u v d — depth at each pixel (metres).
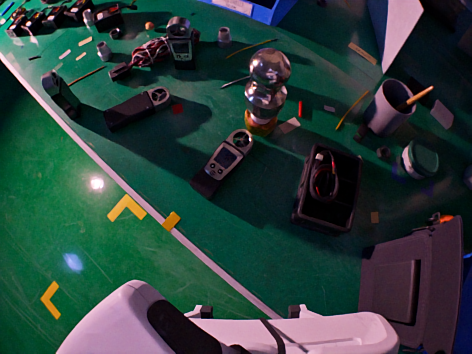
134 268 1.246
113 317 0.083
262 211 0.472
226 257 0.456
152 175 0.500
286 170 0.488
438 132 0.491
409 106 0.424
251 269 0.448
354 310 0.415
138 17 0.620
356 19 0.590
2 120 1.546
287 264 0.446
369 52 0.556
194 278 1.220
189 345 0.086
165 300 0.098
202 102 0.534
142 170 0.504
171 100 0.540
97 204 1.337
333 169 0.409
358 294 0.422
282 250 0.452
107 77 0.570
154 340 0.078
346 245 0.446
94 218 1.319
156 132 0.523
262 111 0.410
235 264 0.452
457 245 0.164
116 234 1.292
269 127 0.472
